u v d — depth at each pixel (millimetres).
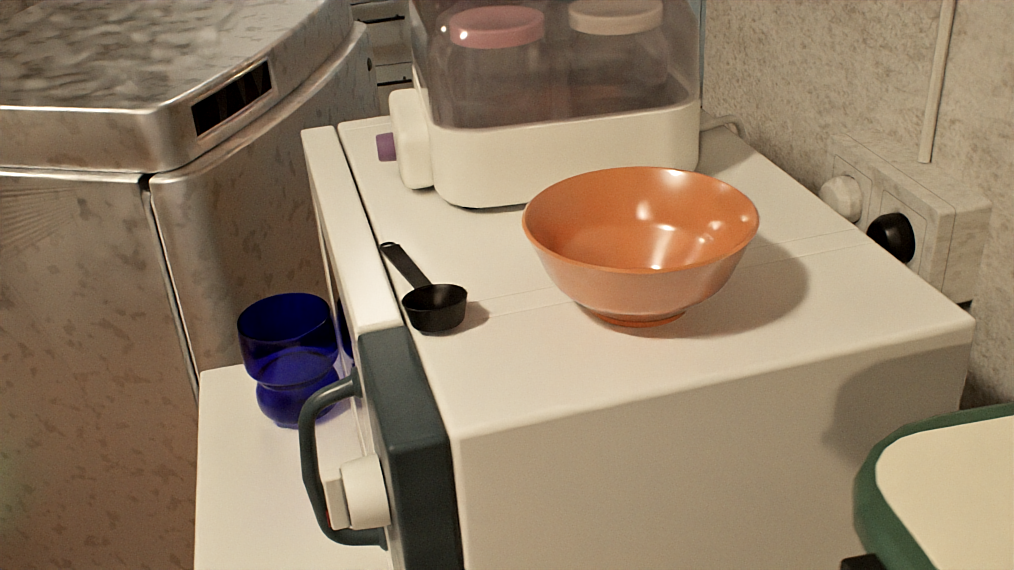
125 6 1794
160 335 1493
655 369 527
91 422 1622
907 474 351
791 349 535
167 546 1740
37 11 1799
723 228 582
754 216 549
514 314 581
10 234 1457
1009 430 368
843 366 539
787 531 591
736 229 568
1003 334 720
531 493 522
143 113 1325
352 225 697
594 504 538
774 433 549
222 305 1468
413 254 651
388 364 548
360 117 1850
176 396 1550
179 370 1521
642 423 520
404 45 3429
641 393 512
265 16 1683
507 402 510
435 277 624
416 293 582
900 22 775
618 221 616
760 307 572
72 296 1492
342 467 557
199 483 865
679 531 566
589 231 611
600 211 613
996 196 702
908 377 556
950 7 705
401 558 539
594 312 573
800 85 942
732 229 573
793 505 581
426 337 566
